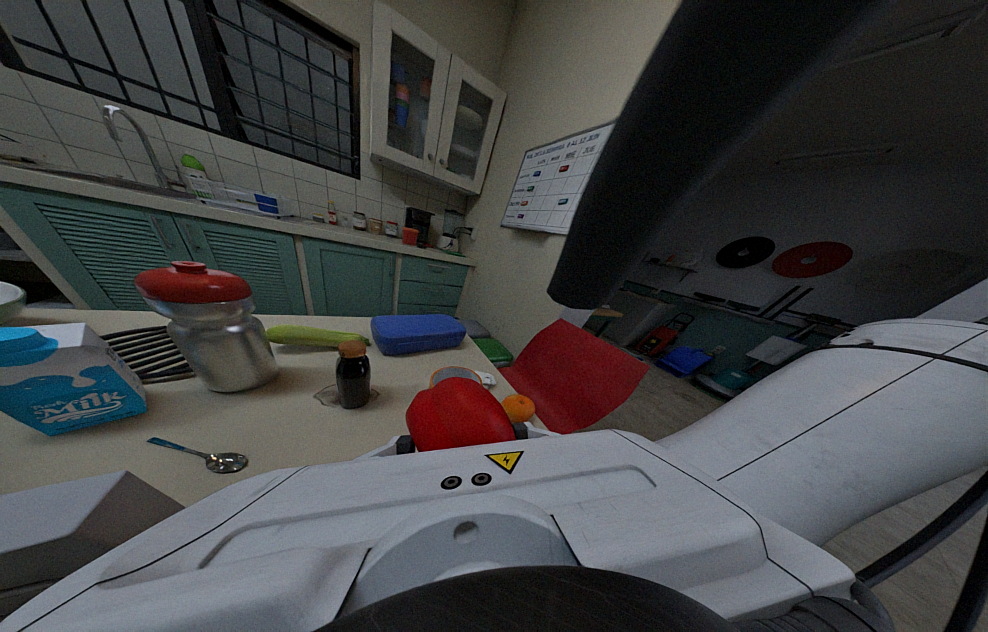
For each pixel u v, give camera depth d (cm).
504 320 136.8
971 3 84.3
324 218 151.2
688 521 6.2
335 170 141.0
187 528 6.5
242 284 24.6
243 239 105.2
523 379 91.6
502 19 125.5
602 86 80.2
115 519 12.1
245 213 100.6
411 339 46.2
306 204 142.7
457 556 5.4
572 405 73.9
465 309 187.6
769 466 14.7
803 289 202.3
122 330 35.6
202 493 20.1
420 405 15.2
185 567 5.4
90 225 84.8
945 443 12.9
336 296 141.2
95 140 99.5
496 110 131.2
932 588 89.0
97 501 11.4
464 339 62.9
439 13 115.3
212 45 98.4
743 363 234.6
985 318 286.4
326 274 130.3
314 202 143.7
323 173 136.6
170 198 89.1
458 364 50.1
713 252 253.7
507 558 5.6
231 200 121.0
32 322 32.8
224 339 25.1
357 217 158.5
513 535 5.7
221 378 27.7
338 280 135.3
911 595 84.5
